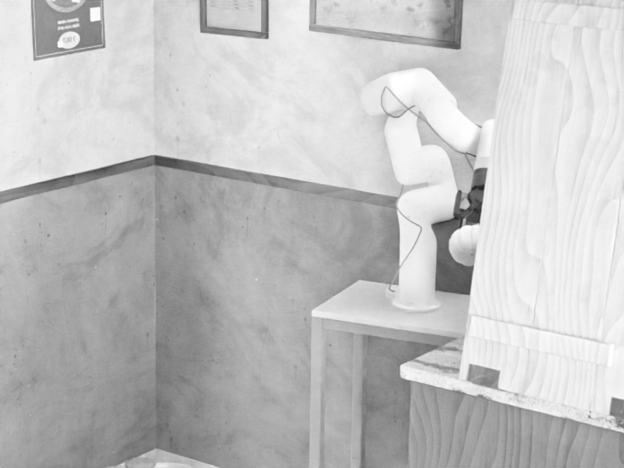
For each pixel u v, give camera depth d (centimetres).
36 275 500.8
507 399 369.3
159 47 526.6
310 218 504.8
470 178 470.1
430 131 474.8
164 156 533.1
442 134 408.1
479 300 369.2
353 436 482.5
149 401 553.2
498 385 366.4
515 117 364.2
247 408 533.4
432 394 380.6
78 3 497.1
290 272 513.1
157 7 524.0
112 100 516.3
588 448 359.8
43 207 498.8
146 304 544.3
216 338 535.4
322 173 499.3
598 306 353.3
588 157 354.5
